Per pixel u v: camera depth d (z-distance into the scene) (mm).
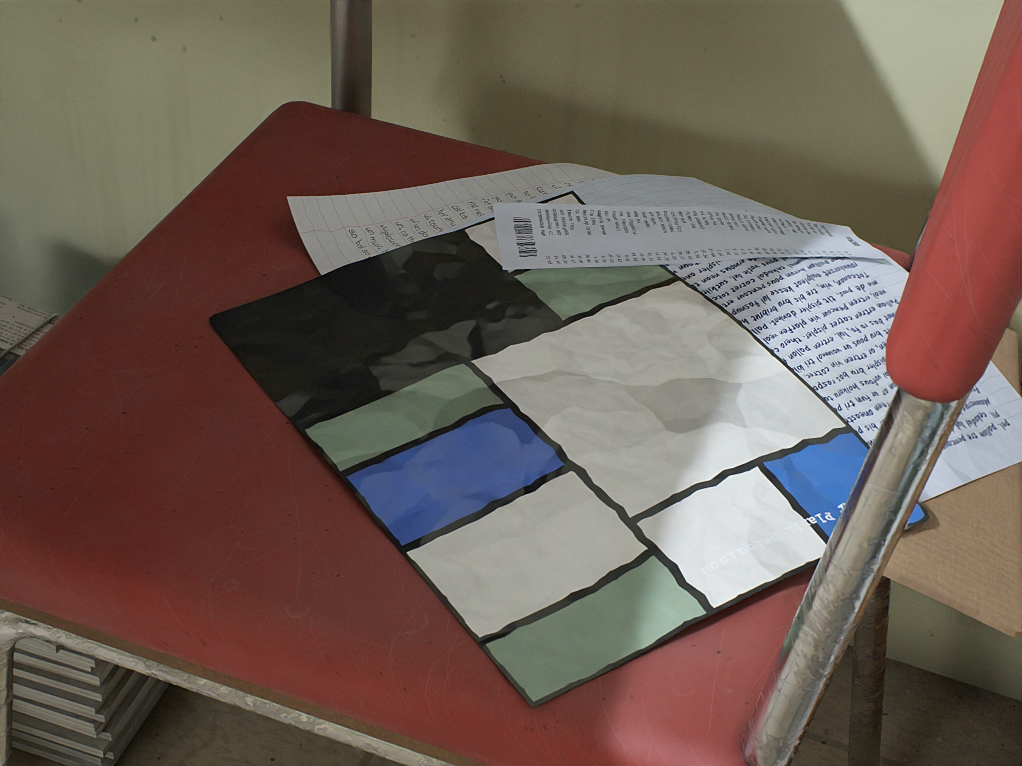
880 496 531
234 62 1197
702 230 879
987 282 467
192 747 1183
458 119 1153
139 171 1291
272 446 740
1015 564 749
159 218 1312
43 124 1300
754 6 1024
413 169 926
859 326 827
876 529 539
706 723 634
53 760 1165
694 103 1078
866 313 837
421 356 786
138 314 808
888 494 529
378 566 687
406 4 1116
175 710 1208
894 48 1007
